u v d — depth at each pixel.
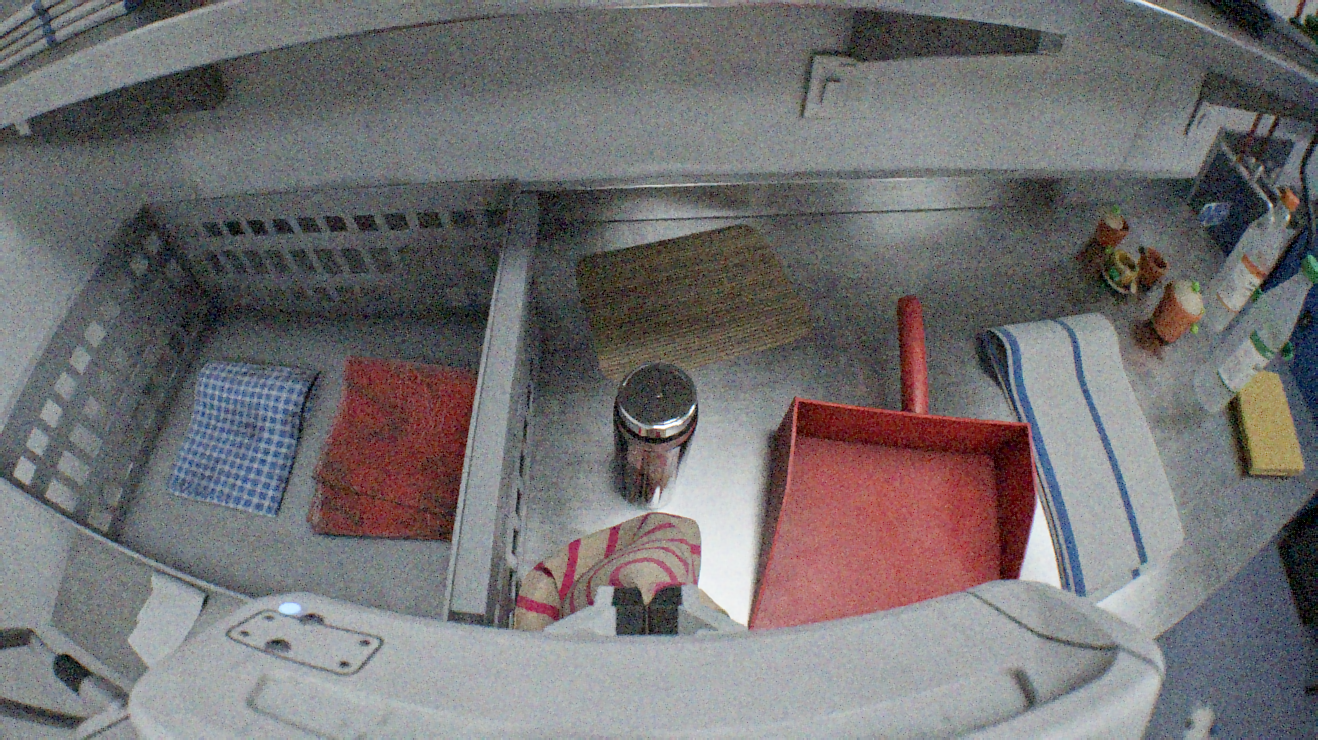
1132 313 0.457
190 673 0.060
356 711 0.066
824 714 0.057
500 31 0.549
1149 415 0.351
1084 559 0.272
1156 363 0.393
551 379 0.532
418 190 0.470
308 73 0.588
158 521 0.406
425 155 0.670
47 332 0.363
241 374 0.526
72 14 0.277
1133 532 0.263
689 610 0.119
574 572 0.376
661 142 0.639
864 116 0.576
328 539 0.406
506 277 0.376
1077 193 0.608
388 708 0.068
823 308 0.559
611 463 0.457
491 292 0.629
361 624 0.096
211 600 0.354
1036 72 0.511
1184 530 0.231
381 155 0.670
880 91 0.564
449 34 0.553
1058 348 0.434
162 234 0.531
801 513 0.393
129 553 0.218
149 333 0.497
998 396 0.435
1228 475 0.236
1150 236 0.542
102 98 0.400
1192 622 0.432
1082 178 0.587
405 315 0.605
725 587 0.359
